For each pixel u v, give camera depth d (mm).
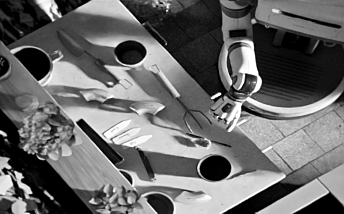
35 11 3303
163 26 3862
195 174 2853
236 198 2831
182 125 2893
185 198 2788
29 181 2889
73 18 2991
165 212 2822
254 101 3505
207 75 3804
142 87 2927
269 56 3548
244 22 2709
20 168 2915
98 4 3000
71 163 2550
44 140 2412
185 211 2826
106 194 2357
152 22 3543
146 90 2924
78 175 2541
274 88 3515
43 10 3320
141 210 2512
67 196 3627
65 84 2937
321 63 3534
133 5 3478
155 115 2903
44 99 2597
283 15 2496
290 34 3555
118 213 2324
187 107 2906
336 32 2517
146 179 2854
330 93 3613
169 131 2889
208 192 2838
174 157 2869
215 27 3853
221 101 2683
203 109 2903
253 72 2628
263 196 3675
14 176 2673
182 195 2791
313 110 3522
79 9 2998
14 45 2974
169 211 2796
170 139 2883
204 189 2841
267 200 3670
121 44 2875
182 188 2844
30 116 2399
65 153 2405
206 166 2852
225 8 2627
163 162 2866
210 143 2876
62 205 3151
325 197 2942
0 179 2057
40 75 2822
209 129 2887
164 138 2884
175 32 3854
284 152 3715
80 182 2536
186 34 3851
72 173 2543
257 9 2535
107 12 2992
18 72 2618
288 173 3693
